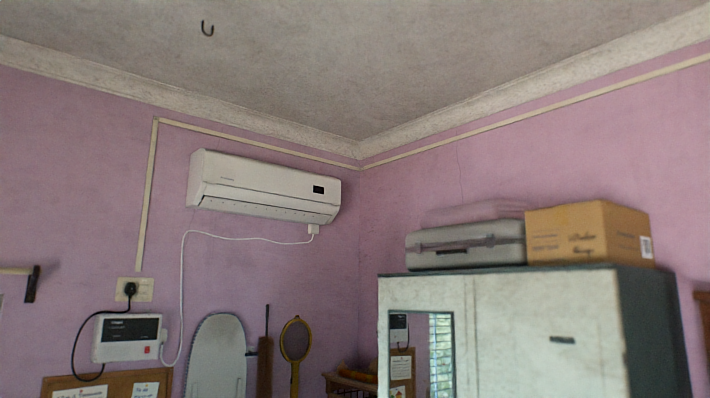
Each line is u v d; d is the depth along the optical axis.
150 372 2.072
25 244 1.862
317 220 2.697
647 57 1.797
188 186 2.313
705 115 1.623
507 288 1.499
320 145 2.931
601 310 1.264
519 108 2.225
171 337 2.170
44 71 1.995
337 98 2.396
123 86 2.192
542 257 1.529
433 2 1.610
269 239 2.597
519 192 2.155
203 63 2.055
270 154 2.692
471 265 1.763
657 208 1.696
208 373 2.205
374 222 2.938
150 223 2.191
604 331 1.250
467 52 1.933
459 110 2.469
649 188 1.727
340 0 1.607
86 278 1.982
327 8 1.652
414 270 1.992
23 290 1.834
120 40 1.878
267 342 2.410
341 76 2.157
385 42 1.866
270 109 2.548
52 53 1.969
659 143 1.724
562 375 1.316
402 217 2.744
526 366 1.404
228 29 1.790
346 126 2.784
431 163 2.626
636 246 1.510
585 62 1.956
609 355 1.231
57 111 2.013
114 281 2.051
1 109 1.882
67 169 2.002
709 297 1.396
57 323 1.889
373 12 1.671
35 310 1.849
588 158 1.925
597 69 1.938
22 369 1.792
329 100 2.421
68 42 1.899
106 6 1.658
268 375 2.387
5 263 1.811
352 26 1.759
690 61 1.674
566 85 2.045
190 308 2.249
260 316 2.485
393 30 1.782
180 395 2.155
